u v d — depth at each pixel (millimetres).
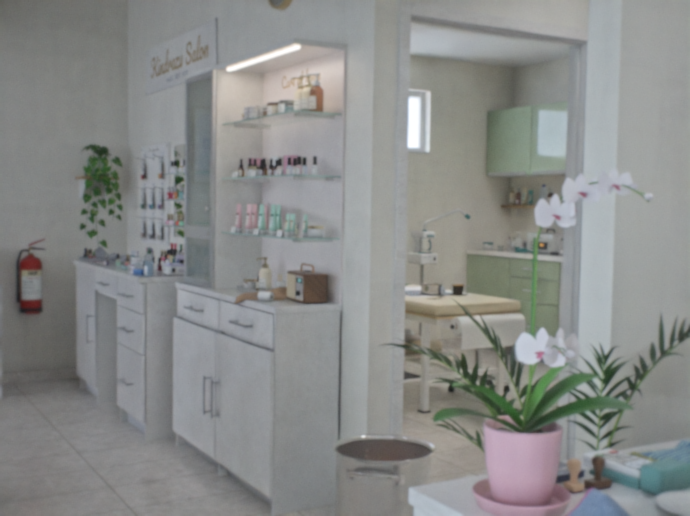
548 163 7365
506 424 1479
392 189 3536
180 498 3775
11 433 4781
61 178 6188
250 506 3690
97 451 4465
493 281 7695
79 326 5841
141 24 6087
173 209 5552
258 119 4016
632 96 2403
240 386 3811
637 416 2484
